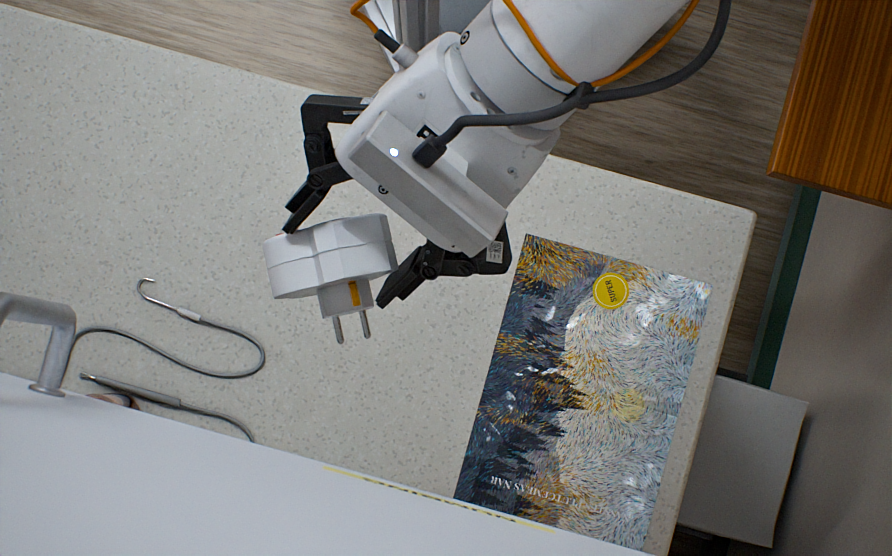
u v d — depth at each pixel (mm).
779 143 1182
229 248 1155
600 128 2050
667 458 1144
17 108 1162
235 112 1162
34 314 505
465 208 724
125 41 1166
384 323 1151
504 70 701
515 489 1142
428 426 1145
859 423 1492
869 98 1184
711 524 1640
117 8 2061
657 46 698
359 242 826
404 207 785
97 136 1160
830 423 1597
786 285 1981
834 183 1179
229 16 2060
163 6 2061
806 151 1181
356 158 724
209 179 1158
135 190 1158
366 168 727
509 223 1156
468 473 1143
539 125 723
